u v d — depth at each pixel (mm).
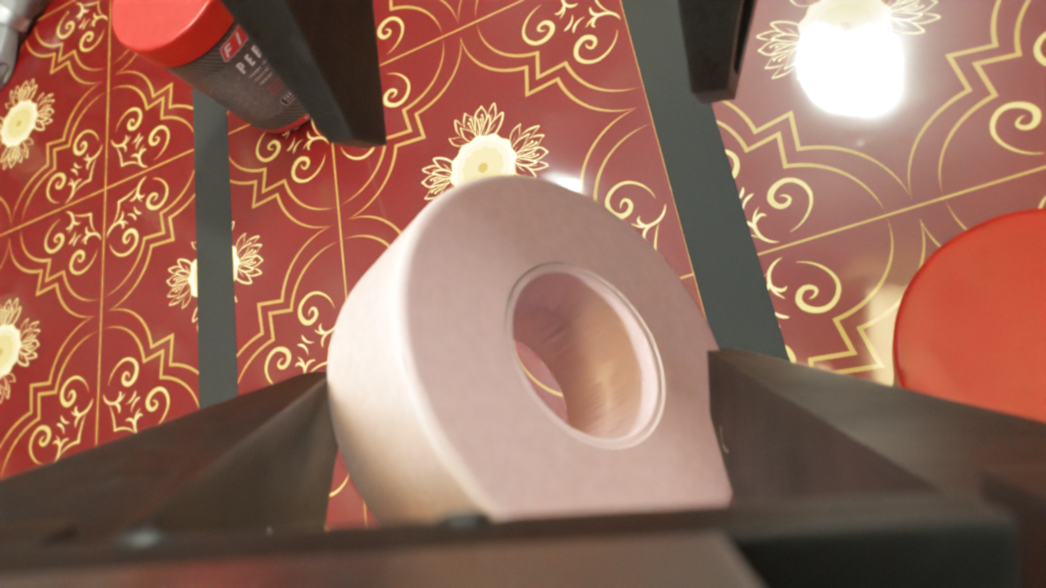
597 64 390
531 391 113
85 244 513
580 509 107
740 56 115
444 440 100
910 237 308
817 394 93
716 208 344
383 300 109
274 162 464
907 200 312
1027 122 303
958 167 308
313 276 427
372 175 430
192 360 446
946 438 72
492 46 421
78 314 497
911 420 79
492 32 424
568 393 149
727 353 125
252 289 443
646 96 374
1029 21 313
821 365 308
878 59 333
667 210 353
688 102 364
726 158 348
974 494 58
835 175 327
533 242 128
